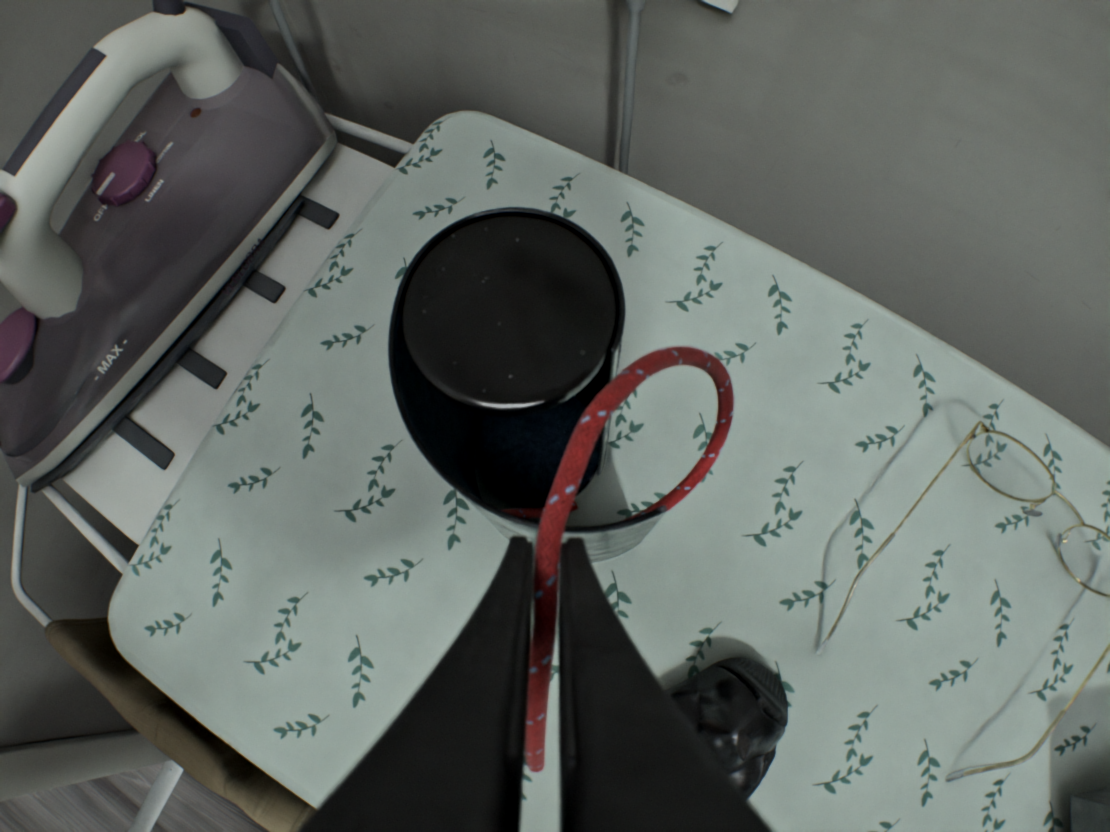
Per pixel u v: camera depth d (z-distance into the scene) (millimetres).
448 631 347
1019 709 325
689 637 343
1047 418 366
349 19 505
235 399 382
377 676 341
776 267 393
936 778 318
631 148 487
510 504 363
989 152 317
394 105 596
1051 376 433
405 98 576
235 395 384
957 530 352
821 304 387
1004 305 407
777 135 399
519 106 509
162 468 386
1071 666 329
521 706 89
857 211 417
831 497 359
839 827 314
